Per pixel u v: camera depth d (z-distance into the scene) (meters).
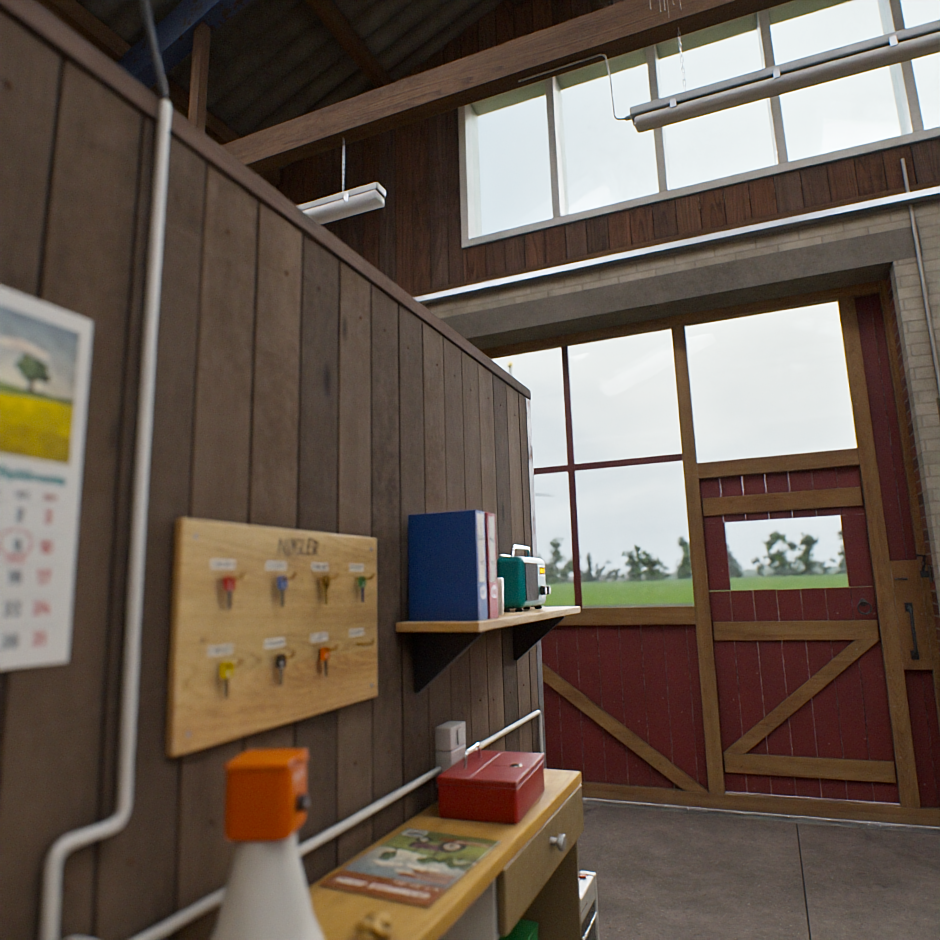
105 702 0.821
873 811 3.639
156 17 4.266
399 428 1.584
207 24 4.070
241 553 1.039
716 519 4.233
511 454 2.293
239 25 4.540
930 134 3.756
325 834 1.156
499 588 1.695
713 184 4.209
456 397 1.906
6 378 0.742
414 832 1.353
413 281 5.027
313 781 1.169
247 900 0.799
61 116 0.837
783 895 2.880
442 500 1.756
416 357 1.696
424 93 3.265
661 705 4.197
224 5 4.008
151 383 0.907
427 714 1.570
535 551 2.418
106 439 0.857
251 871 0.811
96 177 0.877
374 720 1.365
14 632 0.724
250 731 1.019
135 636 0.846
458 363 1.942
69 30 0.850
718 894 2.915
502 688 2.017
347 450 1.368
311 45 4.831
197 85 3.967
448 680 1.688
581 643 4.451
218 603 0.985
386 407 1.533
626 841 3.562
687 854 3.361
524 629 2.121
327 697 1.202
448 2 4.958
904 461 3.843
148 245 0.947
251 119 5.196
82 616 0.803
